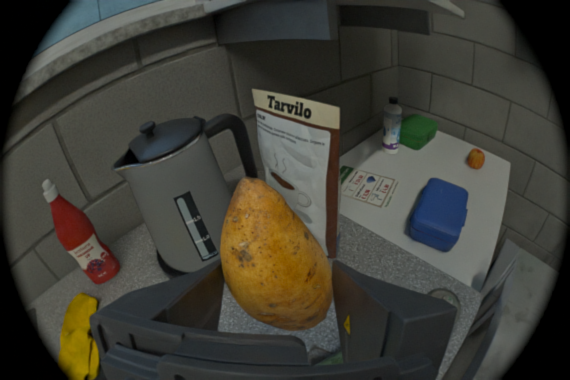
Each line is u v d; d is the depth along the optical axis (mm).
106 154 415
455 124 972
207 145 330
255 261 102
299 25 321
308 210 351
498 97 730
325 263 130
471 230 576
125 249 454
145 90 422
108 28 357
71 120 333
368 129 1054
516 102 664
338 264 126
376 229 642
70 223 307
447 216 538
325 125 273
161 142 285
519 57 548
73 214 312
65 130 330
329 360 236
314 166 306
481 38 650
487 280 703
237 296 113
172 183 291
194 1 460
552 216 666
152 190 289
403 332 58
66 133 334
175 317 69
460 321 266
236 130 387
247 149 414
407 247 580
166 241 333
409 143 919
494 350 204
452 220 526
